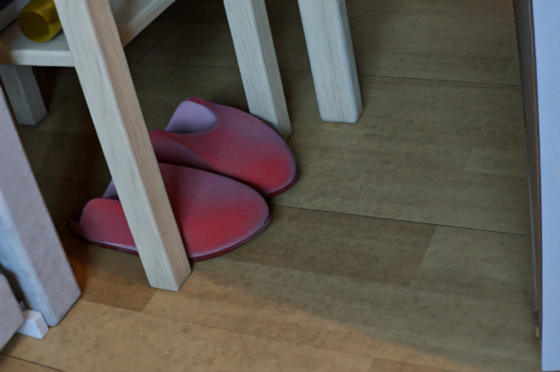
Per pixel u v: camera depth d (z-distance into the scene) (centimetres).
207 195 66.9
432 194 68.6
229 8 70.8
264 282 63.9
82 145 84.0
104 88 55.4
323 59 75.4
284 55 91.2
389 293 60.7
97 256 69.7
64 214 75.2
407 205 68.0
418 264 62.5
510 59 82.9
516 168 69.3
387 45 89.1
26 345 62.6
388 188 70.2
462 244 63.3
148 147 59.5
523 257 61.0
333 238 66.5
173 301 63.9
